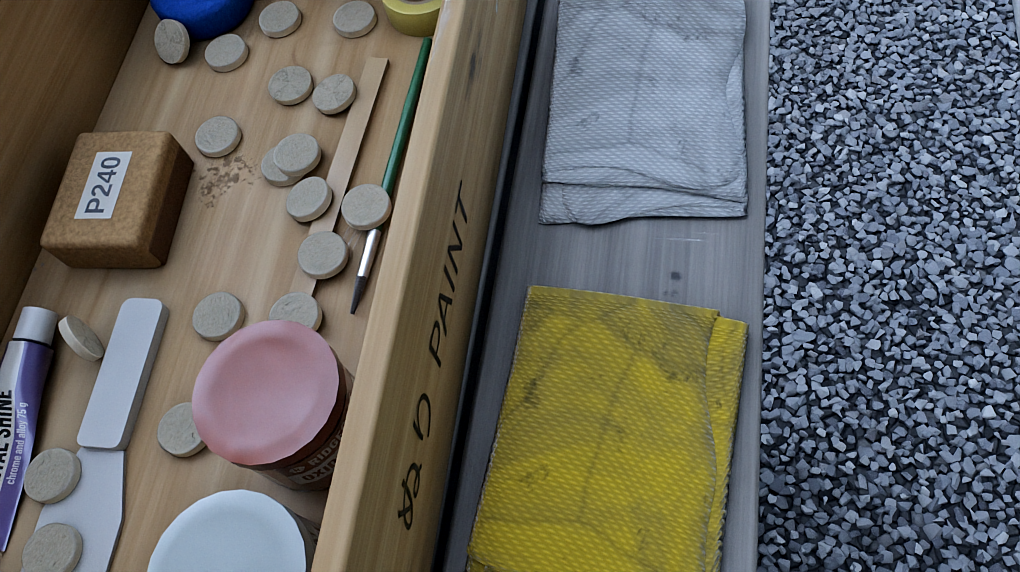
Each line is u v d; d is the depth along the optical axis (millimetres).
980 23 1179
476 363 390
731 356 352
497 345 377
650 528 325
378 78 438
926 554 884
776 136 1137
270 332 314
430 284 303
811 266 1046
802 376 982
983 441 926
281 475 314
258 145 433
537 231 401
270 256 401
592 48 438
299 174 413
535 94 439
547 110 433
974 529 884
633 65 429
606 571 320
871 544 896
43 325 382
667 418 344
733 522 329
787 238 1073
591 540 325
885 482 917
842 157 1113
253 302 390
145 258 394
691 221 393
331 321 381
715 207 391
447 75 310
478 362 394
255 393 305
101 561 341
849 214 1072
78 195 398
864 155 1110
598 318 364
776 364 995
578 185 406
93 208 393
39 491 353
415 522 306
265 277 396
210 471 355
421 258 288
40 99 413
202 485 353
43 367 378
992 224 1046
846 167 1105
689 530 324
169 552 281
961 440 929
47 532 344
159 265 404
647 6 442
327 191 401
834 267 1042
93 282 407
